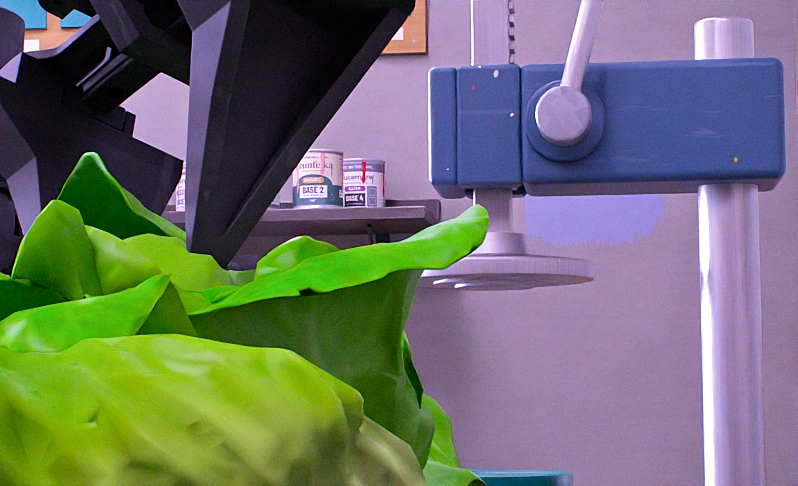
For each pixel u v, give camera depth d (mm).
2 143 507
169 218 3075
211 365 342
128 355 343
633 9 3265
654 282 3216
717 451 1357
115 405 334
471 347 3244
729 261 1364
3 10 758
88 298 369
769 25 3234
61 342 354
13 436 328
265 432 337
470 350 3244
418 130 3292
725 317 1361
